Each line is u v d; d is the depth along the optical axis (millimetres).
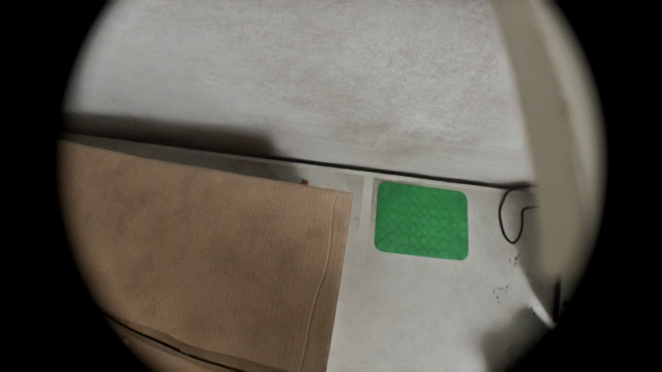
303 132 527
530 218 590
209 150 730
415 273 553
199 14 268
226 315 325
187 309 327
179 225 375
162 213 383
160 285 341
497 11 85
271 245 363
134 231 372
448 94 344
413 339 501
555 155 54
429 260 563
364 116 433
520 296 522
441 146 496
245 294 337
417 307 526
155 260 355
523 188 650
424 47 275
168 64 363
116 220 377
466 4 215
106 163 417
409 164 609
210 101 457
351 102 399
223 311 327
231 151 709
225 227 373
